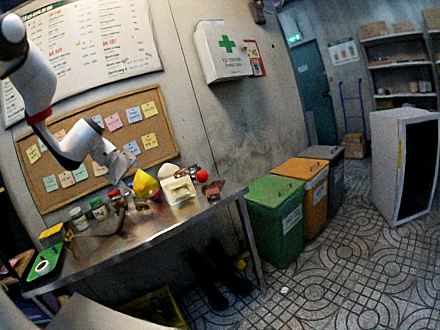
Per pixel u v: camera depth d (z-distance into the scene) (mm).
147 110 910
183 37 968
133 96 861
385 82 1779
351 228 1194
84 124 439
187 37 981
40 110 288
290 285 957
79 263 437
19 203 556
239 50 1040
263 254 1210
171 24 912
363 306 591
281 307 827
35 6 393
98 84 748
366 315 531
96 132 469
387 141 959
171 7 888
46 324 401
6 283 278
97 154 530
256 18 1220
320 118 3085
